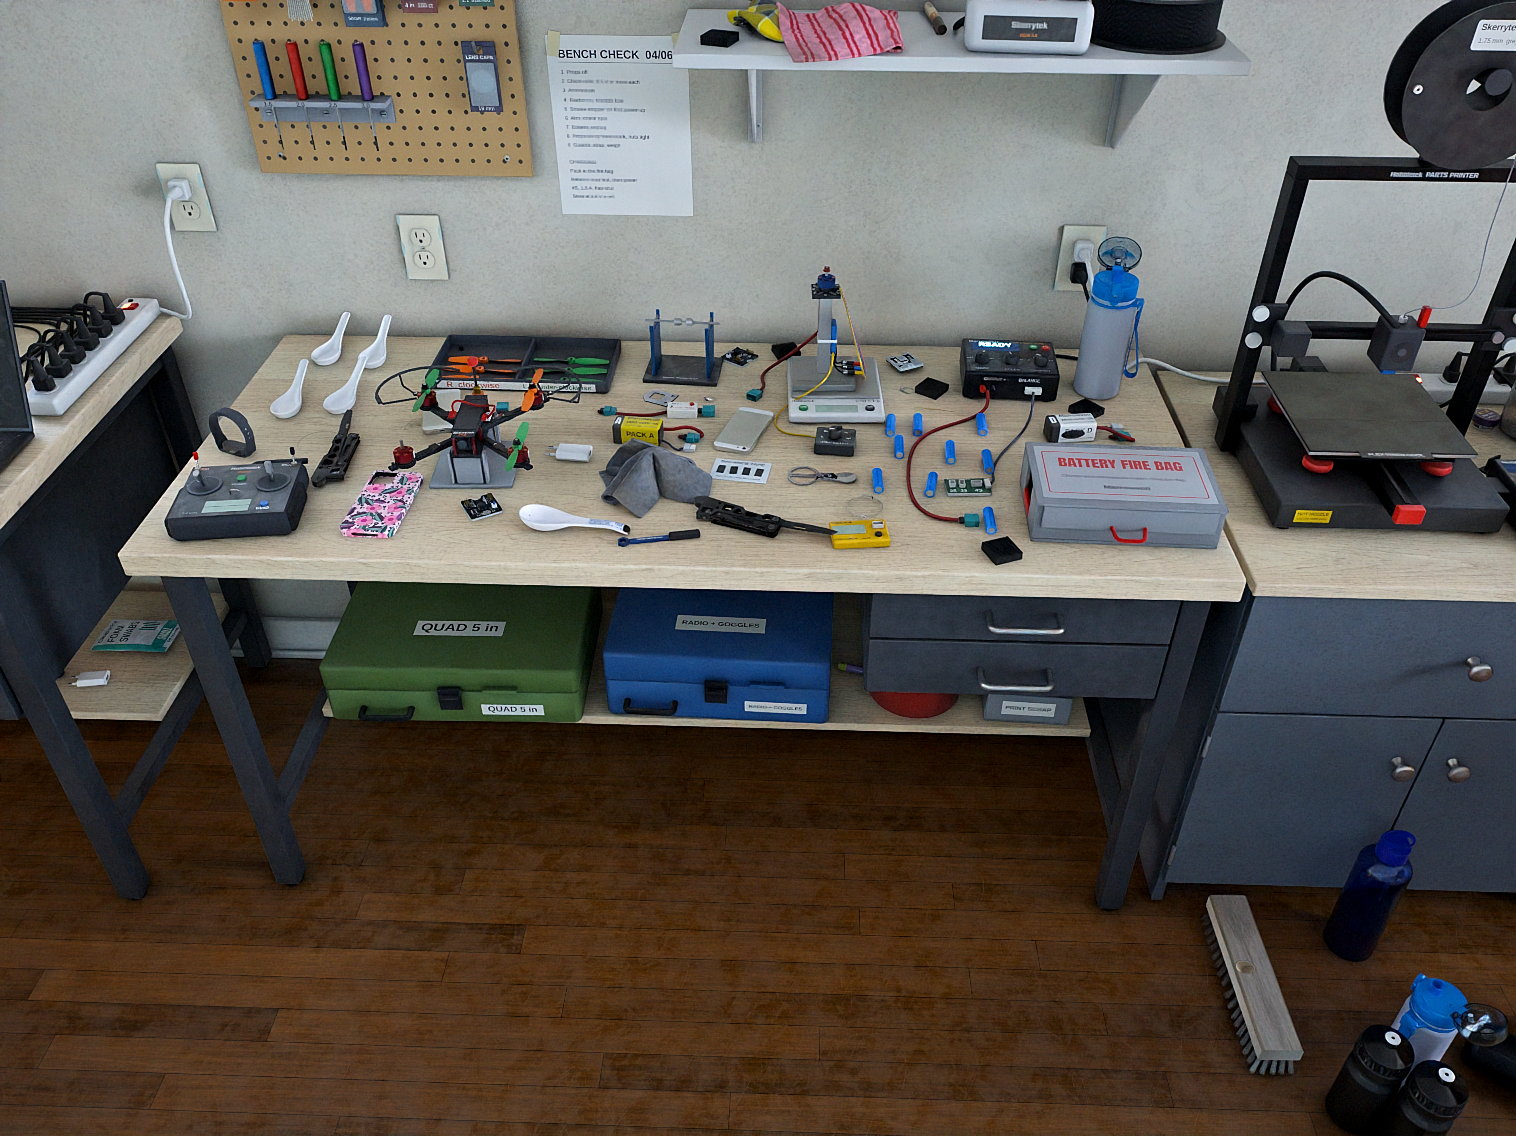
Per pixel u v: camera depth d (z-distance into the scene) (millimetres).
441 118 1880
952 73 1835
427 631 2172
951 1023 1903
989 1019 1909
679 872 2135
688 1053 1862
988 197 1949
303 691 2500
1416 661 1718
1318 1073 1839
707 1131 1764
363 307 2105
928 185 1941
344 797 2272
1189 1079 1830
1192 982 1963
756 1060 1853
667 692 2141
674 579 1607
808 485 1750
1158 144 1889
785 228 1992
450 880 2120
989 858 2162
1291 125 1865
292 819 2229
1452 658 1712
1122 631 1675
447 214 1998
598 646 2331
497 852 2169
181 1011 1916
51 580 1872
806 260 2025
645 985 1956
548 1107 1792
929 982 1961
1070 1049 1869
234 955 1998
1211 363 2115
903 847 2181
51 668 1877
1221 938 1964
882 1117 1782
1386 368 1702
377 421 1889
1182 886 2115
